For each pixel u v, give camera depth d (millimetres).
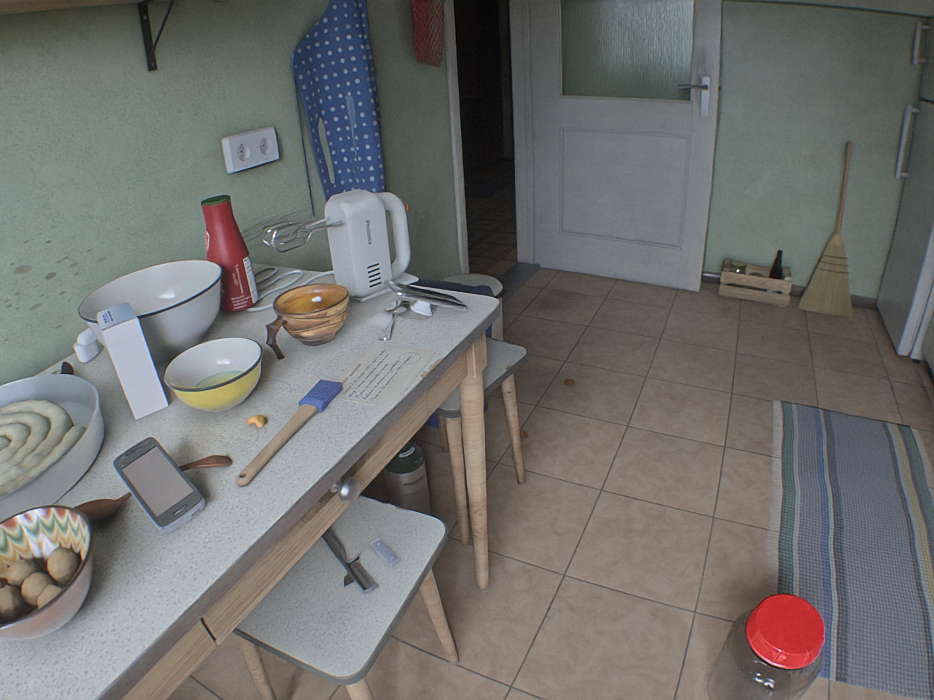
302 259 1430
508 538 1429
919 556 1179
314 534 643
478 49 5103
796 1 2045
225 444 637
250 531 511
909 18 1836
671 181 2566
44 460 549
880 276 2400
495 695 1034
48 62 737
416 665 1106
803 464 1559
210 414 695
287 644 701
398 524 908
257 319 951
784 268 2606
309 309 893
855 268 2449
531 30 2575
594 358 2226
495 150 5856
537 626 1181
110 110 866
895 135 2092
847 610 1090
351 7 1266
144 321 738
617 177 2693
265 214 1281
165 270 935
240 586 535
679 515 1447
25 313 798
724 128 2472
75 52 775
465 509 1367
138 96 910
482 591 1280
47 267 822
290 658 686
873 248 2363
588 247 2932
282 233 1345
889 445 1580
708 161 2421
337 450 622
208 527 515
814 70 2149
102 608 419
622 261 2871
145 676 428
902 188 2176
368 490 1620
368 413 684
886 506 1354
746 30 2211
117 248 944
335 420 674
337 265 986
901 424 1666
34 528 442
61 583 429
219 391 655
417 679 1075
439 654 1129
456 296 986
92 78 817
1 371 770
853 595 1123
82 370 819
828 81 2140
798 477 1512
